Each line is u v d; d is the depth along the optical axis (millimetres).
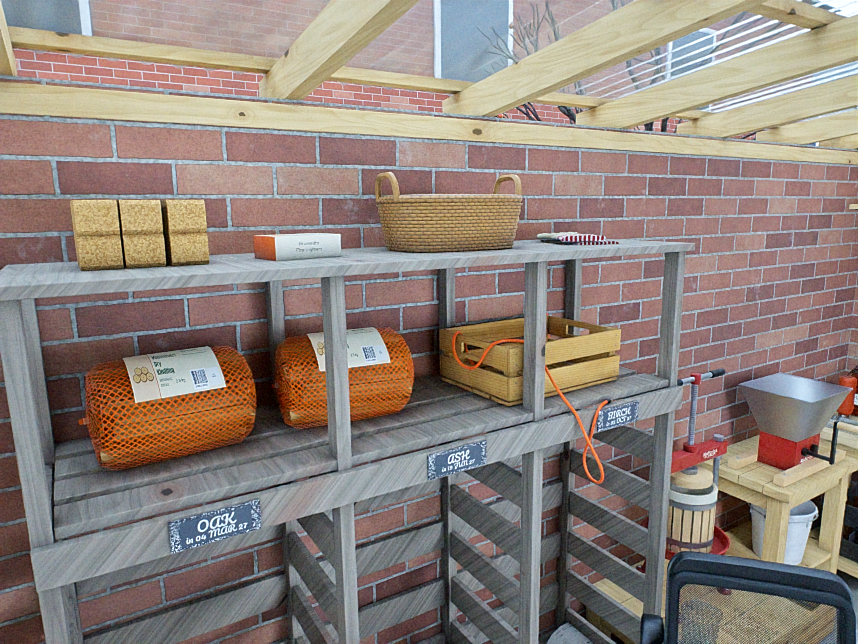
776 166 2522
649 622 1595
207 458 1166
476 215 1360
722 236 2397
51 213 1201
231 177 1373
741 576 1530
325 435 1279
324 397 1268
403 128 1580
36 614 1299
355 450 1197
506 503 1959
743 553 2558
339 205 1521
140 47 1322
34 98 1156
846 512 2827
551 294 1955
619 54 1270
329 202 1506
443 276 1680
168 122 1287
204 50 1391
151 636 1414
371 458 1191
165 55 1351
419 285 1684
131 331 1312
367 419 1374
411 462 1214
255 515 1047
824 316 2940
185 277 932
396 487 1204
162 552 978
